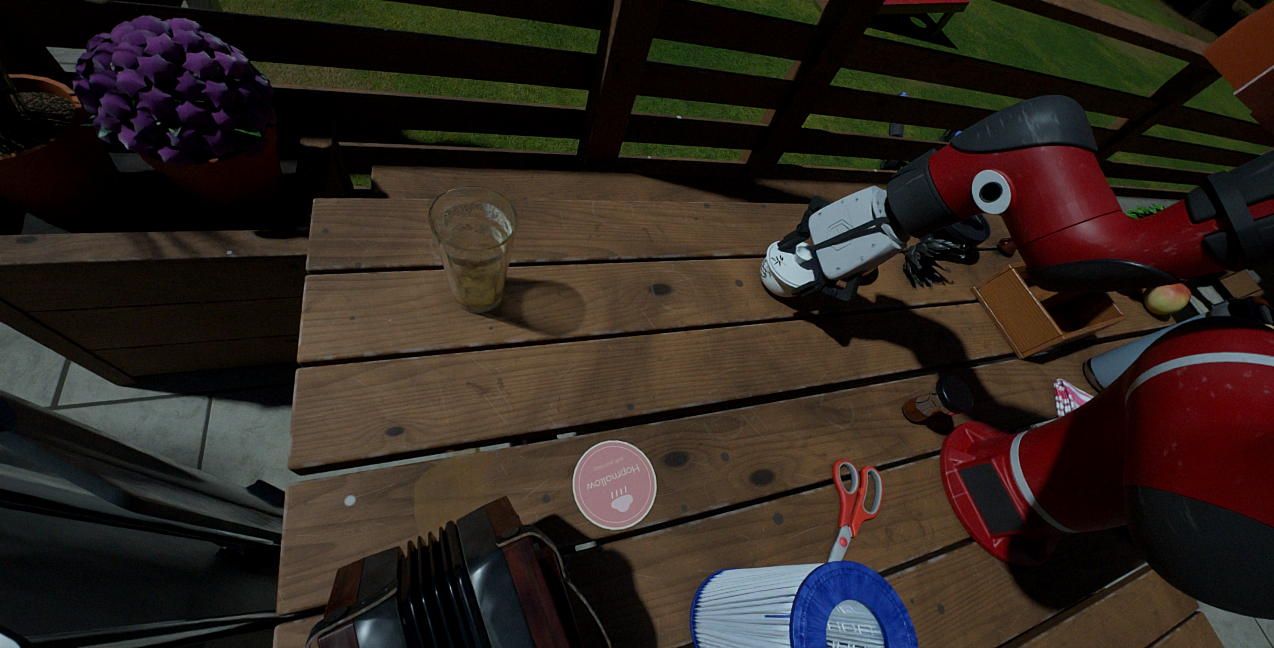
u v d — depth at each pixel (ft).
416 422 1.647
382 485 1.521
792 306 2.440
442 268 2.009
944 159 1.600
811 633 1.042
